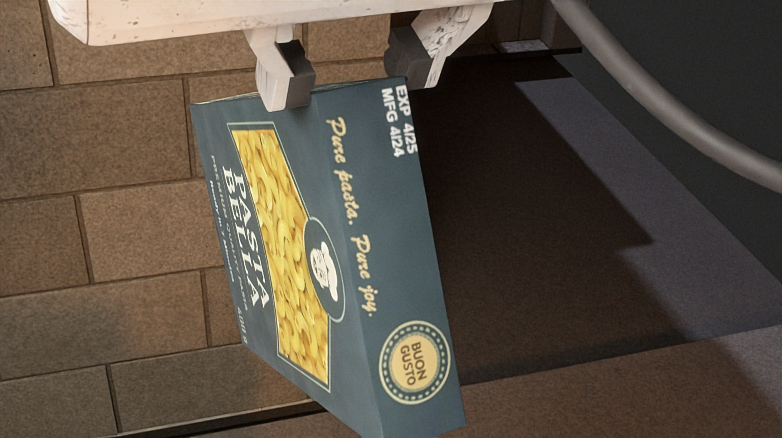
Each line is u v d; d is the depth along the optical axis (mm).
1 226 1531
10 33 1353
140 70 1449
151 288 1695
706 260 2738
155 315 1733
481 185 3023
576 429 1970
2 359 1686
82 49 1401
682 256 2749
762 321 2515
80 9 235
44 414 1789
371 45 1543
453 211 2889
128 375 1799
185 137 1540
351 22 1509
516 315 2488
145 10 243
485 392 2049
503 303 2527
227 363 1858
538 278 2627
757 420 2014
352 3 272
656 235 2834
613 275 2656
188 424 1919
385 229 326
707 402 2054
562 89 3641
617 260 2717
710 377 2121
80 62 1412
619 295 2581
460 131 3317
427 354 338
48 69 1402
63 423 1817
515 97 3562
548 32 3580
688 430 1981
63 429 1826
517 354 2361
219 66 1485
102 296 1673
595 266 2687
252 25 264
